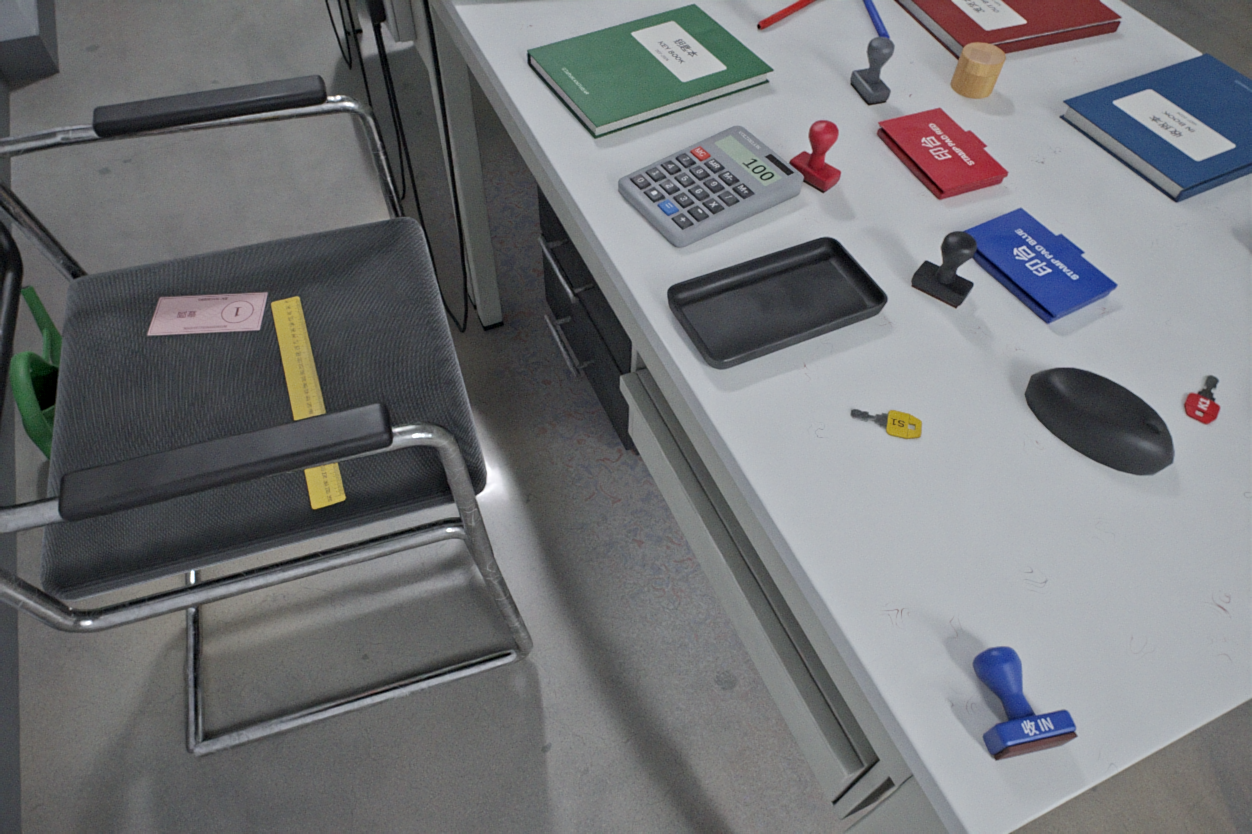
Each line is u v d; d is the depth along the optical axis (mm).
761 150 782
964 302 696
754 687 1254
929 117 828
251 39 2291
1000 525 569
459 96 1260
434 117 2095
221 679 1243
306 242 1092
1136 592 542
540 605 1324
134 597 1317
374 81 2184
